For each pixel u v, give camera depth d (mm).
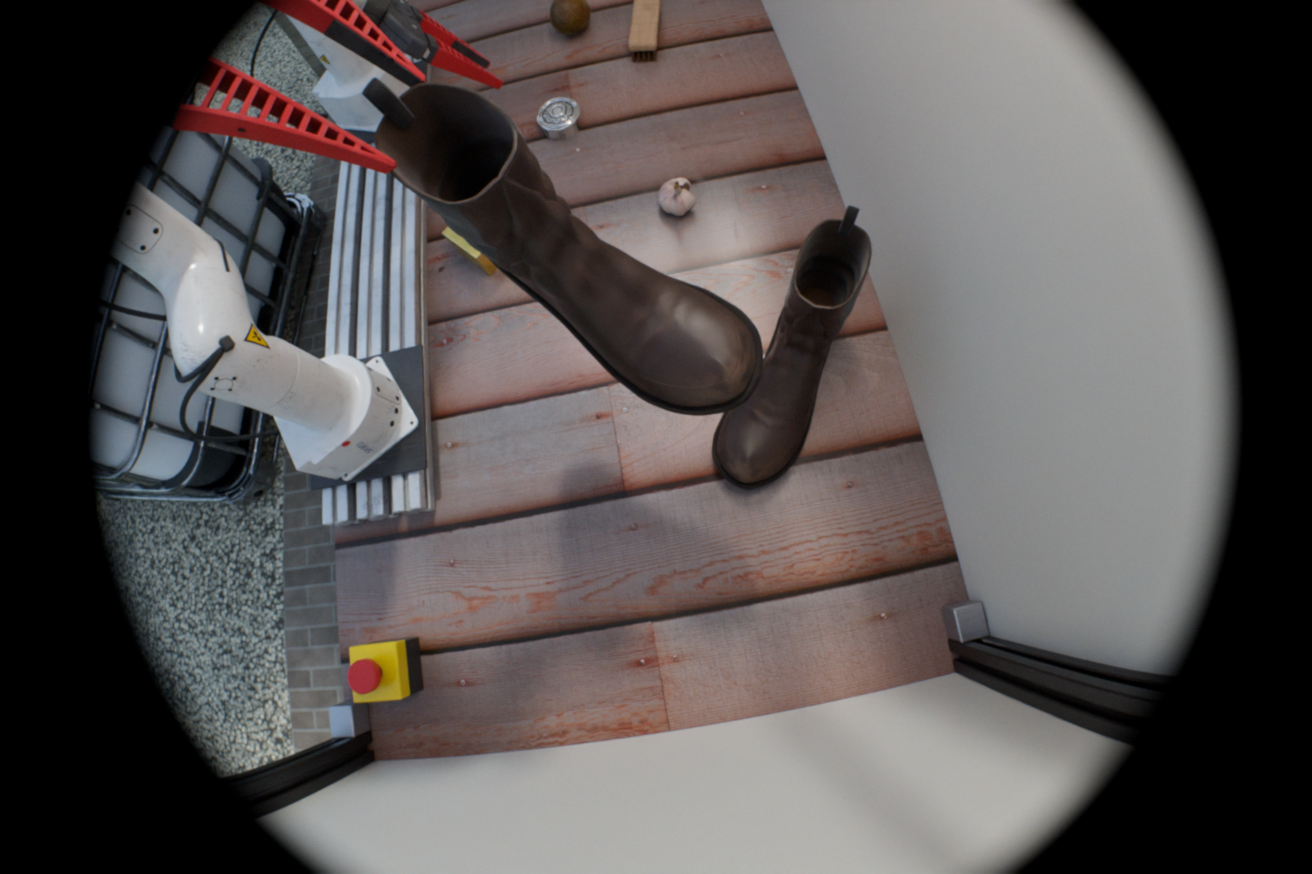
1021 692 420
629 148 808
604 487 660
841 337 687
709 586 615
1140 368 290
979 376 488
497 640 619
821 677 575
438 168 363
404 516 673
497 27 929
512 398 706
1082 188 306
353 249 759
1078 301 336
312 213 1835
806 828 311
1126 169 264
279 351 476
